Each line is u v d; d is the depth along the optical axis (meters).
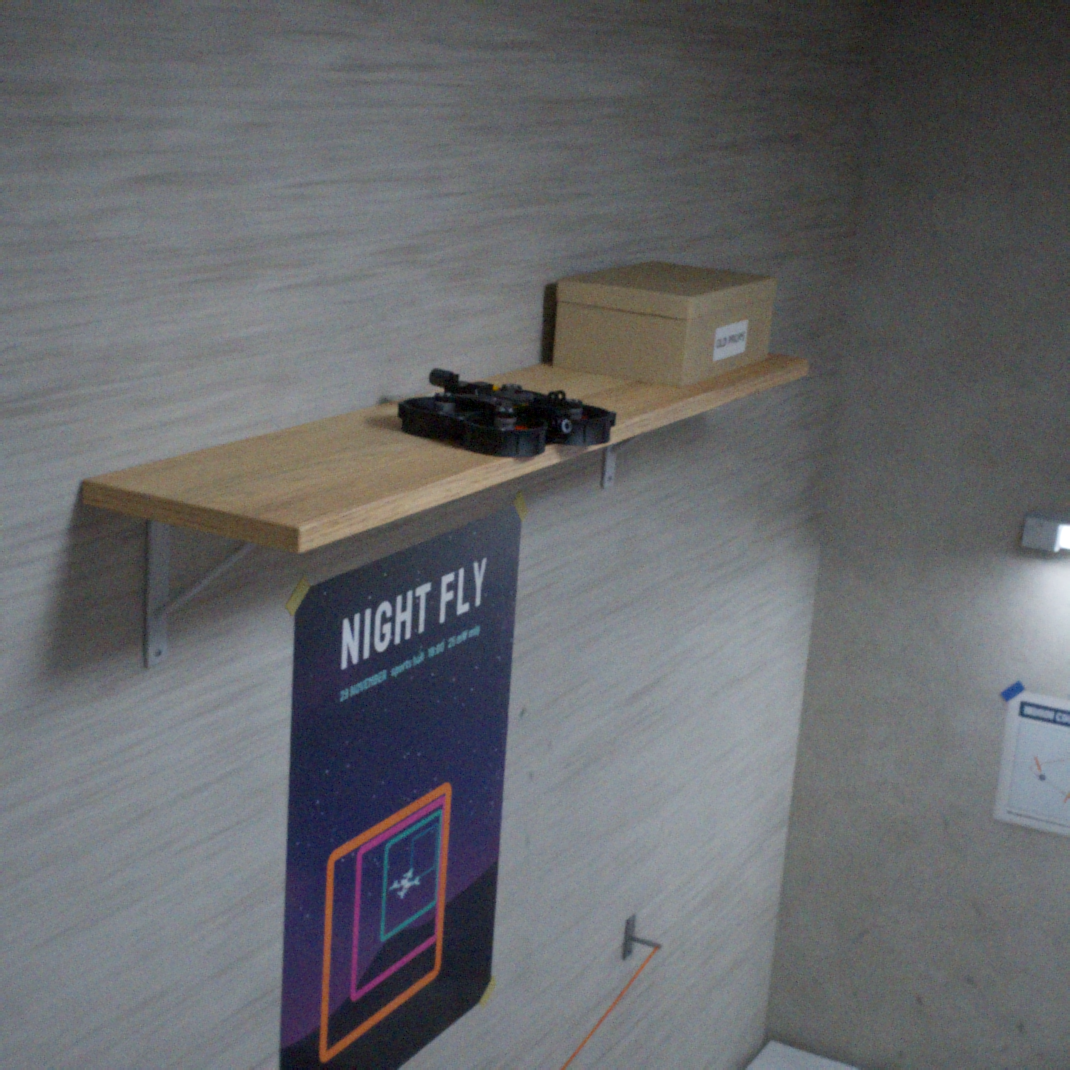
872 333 2.898
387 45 1.699
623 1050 2.674
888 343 2.889
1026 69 2.713
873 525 2.958
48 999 1.536
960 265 2.813
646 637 2.467
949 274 2.824
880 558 2.964
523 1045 2.371
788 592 2.917
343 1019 1.960
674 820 2.678
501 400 1.681
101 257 1.424
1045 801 2.914
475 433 1.623
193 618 1.609
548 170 2.002
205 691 1.643
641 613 2.438
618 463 2.291
